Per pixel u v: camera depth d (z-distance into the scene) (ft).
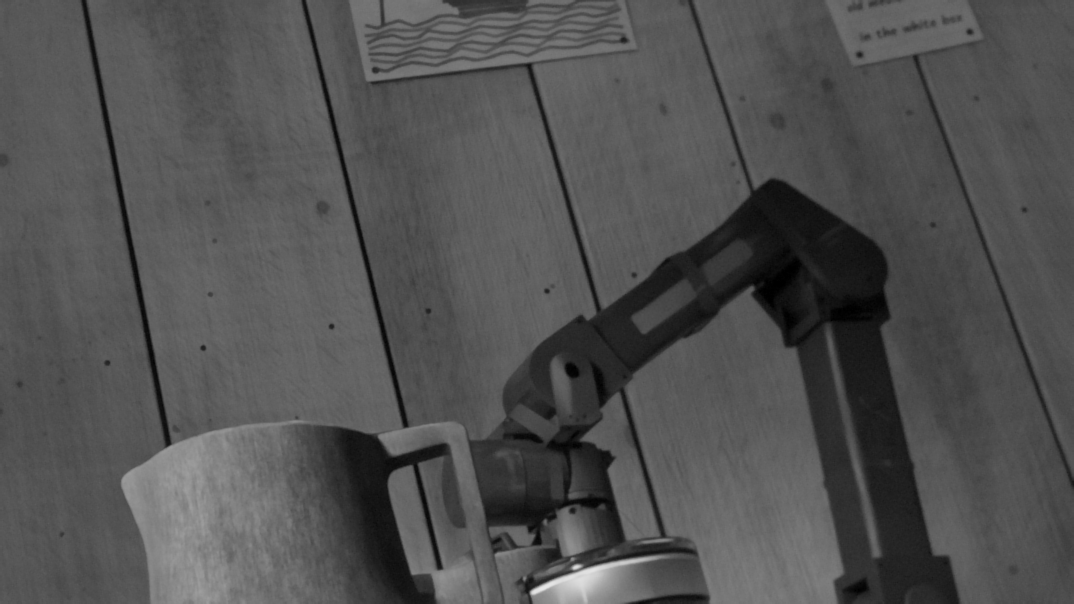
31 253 6.059
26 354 5.930
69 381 5.902
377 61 6.360
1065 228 6.239
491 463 4.084
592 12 6.464
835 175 6.279
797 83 6.404
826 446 4.402
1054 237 6.225
